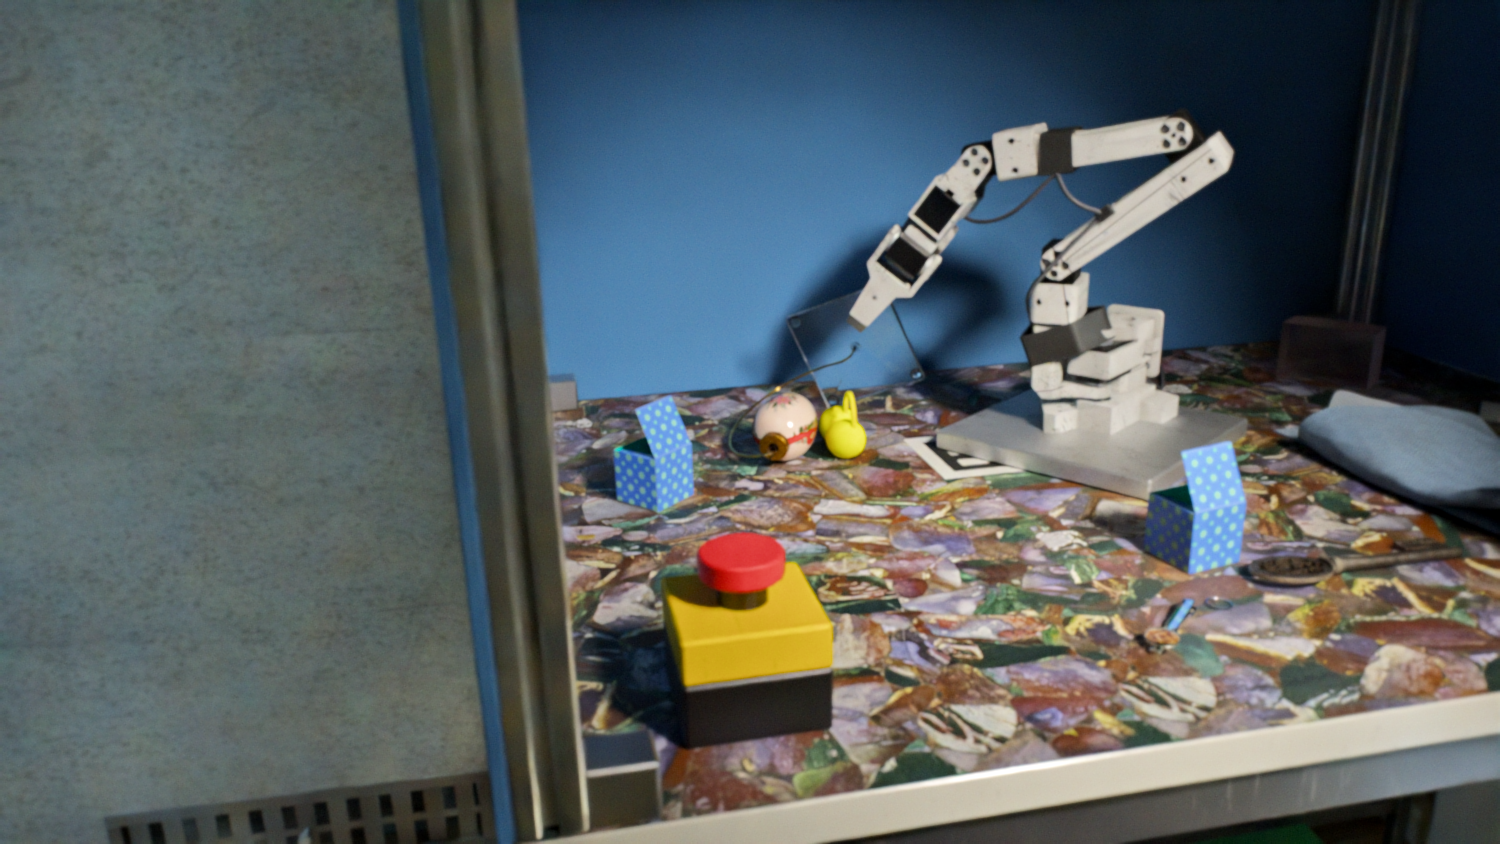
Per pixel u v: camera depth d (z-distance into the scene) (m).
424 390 1.312
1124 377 0.865
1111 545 0.696
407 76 0.354
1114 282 1.088
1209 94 1.049
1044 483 0.796
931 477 0.813
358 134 1.215
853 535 0.721
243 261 1.235
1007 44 0.996
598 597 0.649
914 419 0.939
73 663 1.343
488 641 0.419
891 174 1.011
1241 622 0.600
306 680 1.399
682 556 0.699
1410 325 1.084
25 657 1.331
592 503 0.785
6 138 1.160
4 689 1.339
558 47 0.923
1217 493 0.650
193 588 1.339
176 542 1.319
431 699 1.435
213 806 1.427
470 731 1.458
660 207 0.979
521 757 0.436
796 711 0.509
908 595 0.641
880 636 0.597
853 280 1.034
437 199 0.368
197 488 1.303
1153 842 1.434
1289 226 1.107
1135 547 0.692
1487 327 0.997
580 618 0.626
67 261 1.206
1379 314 1.122
